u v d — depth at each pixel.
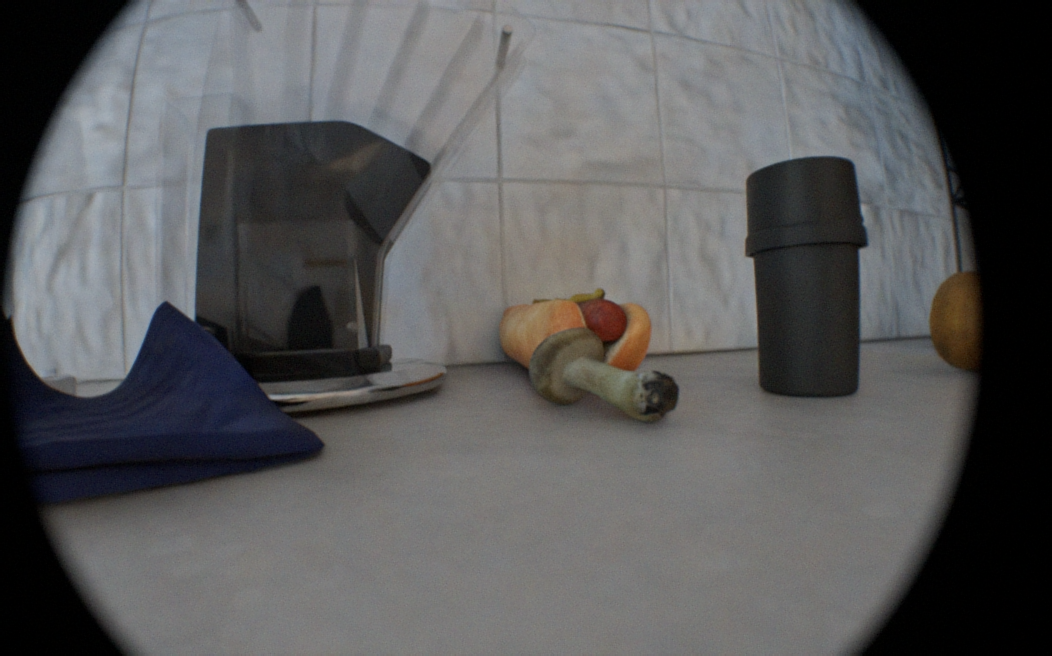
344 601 0.051
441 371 0.222
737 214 0.385
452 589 0.054
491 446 0.119
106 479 0.080
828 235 0.152
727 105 0.383
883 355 0.290
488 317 0.346
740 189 0.386
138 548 0.061
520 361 0.265
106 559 0.056
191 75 0.302
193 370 0.158
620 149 0.364
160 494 0.085
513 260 0.349
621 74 0.363
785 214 0.162
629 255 0.366
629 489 0.085
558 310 0.205
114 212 0.295
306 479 0.097
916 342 0.353
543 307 0.230
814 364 0.160
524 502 0.081
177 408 0.142
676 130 0.373
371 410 0.176
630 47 0.365
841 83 0.411
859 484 0.076
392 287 0.333
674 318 0.375
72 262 0.289
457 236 0.341
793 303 0.164
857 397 0.155
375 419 0.159
